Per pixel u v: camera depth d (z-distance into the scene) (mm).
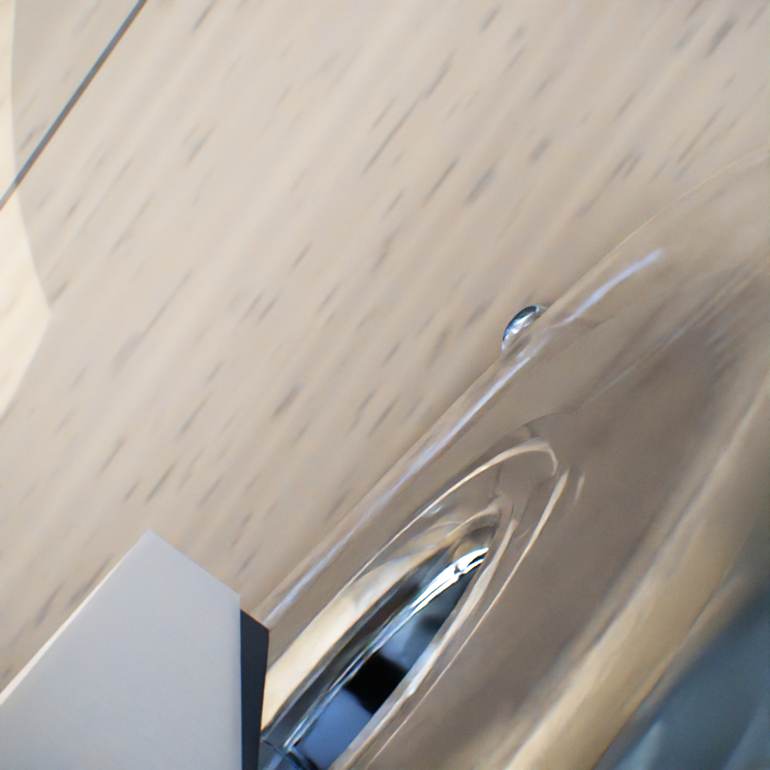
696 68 120
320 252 124
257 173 123
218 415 127
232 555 129
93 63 122
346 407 126
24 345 127
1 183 124
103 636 66
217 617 75
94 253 125
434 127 122
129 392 127
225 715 68
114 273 125
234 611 76
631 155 121
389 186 123
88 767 58
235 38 121
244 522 129
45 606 131
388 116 122
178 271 125
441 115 122
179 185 124
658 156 121
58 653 63
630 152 121
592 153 122
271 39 121
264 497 128
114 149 123
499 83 121
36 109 123
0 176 124
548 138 121
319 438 127
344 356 126
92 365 127
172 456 128
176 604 73
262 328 125
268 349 126
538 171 122
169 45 122
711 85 120
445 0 120
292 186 123
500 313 124
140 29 121
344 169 123
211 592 76
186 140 123
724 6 119
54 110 123
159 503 129
